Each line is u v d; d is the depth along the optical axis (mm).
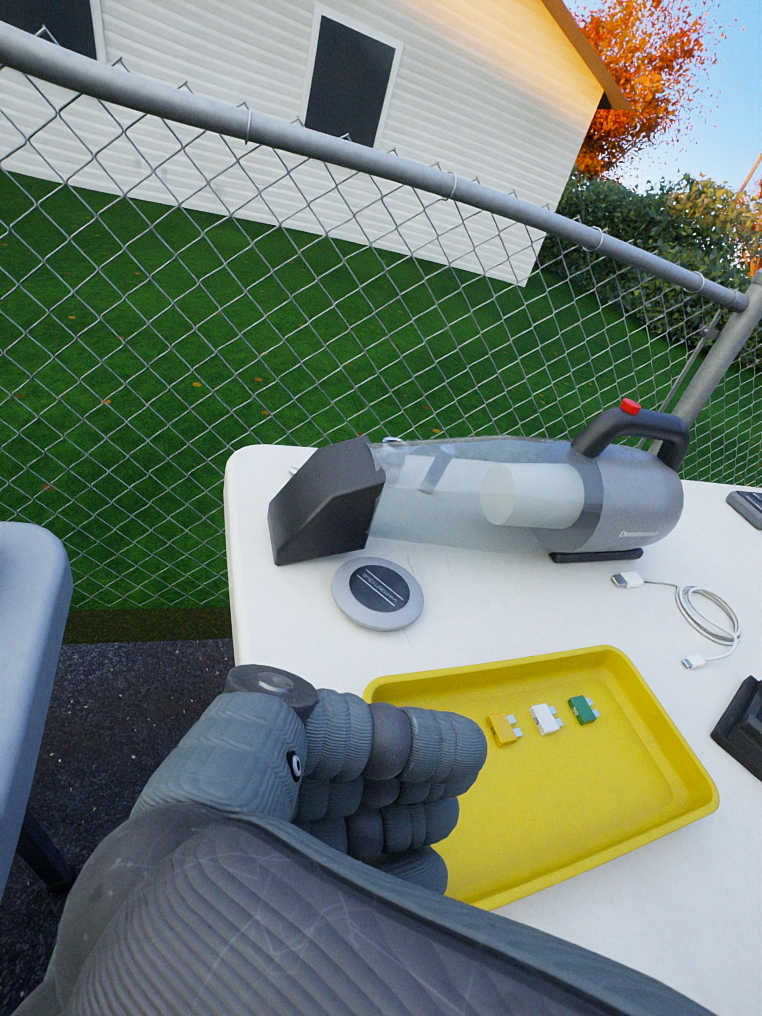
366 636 315
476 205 699
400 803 85
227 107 533
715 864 247
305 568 348
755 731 305
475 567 403
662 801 267
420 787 84
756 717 332
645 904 222
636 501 397
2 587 260
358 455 340
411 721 75
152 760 847
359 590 329
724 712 342
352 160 608
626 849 218
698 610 427
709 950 213
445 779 76
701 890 234
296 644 295
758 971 212
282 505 354
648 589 449
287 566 344
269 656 282
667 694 345
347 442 353
